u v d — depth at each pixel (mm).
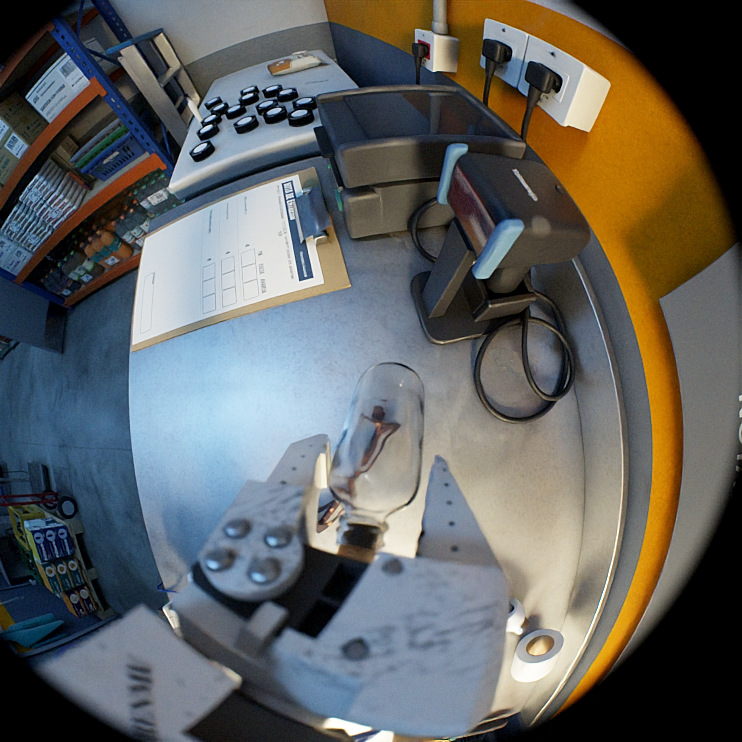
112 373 1450
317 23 583
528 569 178
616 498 128
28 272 1080
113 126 629
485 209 107
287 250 320
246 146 487
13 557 860
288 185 352
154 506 276
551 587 158
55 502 1216
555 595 150
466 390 249
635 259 110
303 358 287
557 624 126
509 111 186
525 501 206
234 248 338
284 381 285
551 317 245
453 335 253
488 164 105
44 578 657
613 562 97
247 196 361
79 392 1494
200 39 544
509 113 188
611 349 160
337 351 283
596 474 170
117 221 1335
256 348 300
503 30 70
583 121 88
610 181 104
